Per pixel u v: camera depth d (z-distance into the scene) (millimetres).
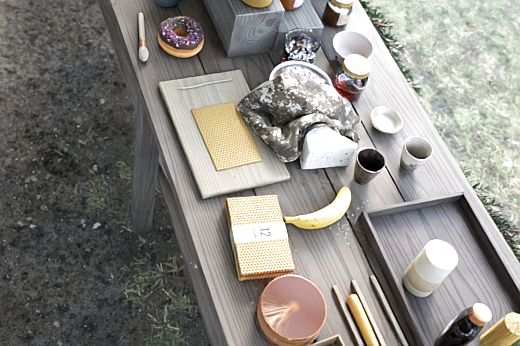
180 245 1805
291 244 1287
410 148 1437
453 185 1447
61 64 2476
